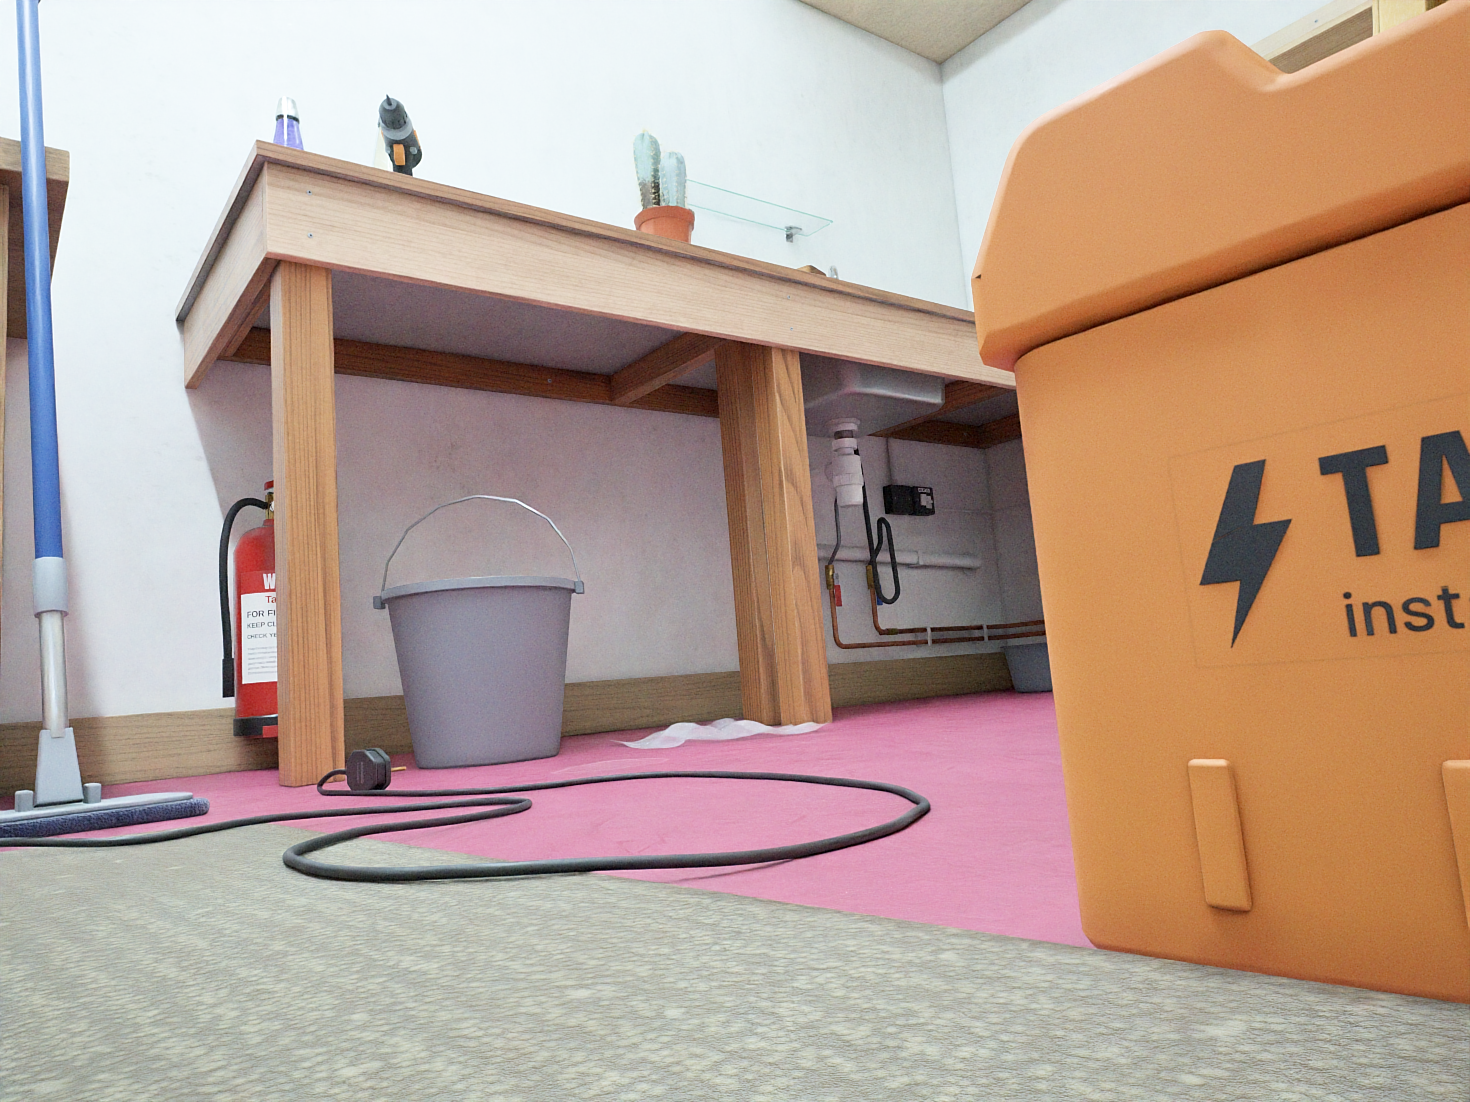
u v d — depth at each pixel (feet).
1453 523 0.780
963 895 1.316
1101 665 0.991
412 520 7.106
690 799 2.678
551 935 1.162
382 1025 0.880
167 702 6.031
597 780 3.391
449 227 5.139
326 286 4.785
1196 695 0.922
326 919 1.355
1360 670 0.824
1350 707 0.829
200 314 5.917
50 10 6.233
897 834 1.843
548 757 5.014
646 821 2.305
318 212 4.744
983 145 11.201
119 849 2.349
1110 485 0.990
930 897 1.320
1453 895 0.773
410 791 3.438
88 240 6.161
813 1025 0.793
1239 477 0.899
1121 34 9.866
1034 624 10.337
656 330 7.246
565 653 5.191
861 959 0.965
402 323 6.731
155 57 6.558
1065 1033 0.734
